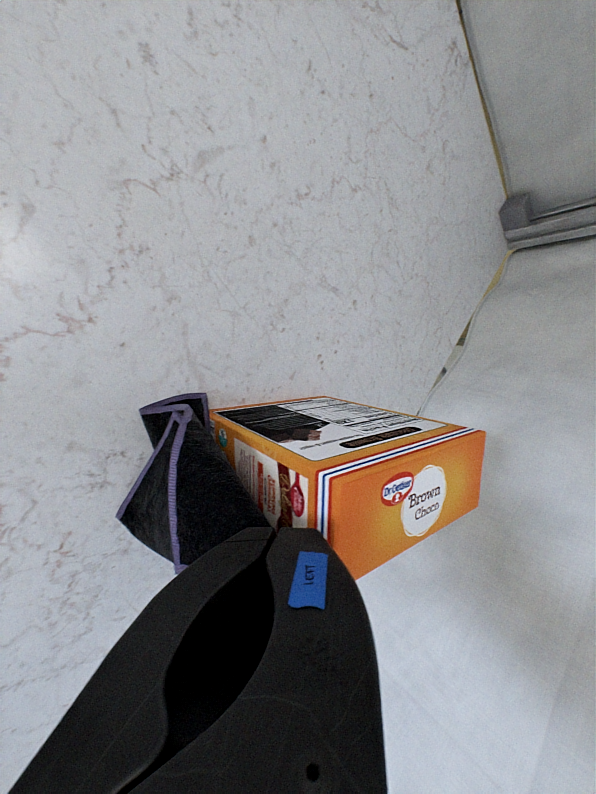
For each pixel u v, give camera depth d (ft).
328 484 0.503
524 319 1.616
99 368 0.797
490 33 1.408
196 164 0.862
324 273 1.165
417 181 1.391
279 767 0.176
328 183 1.121
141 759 0.185
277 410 0.972
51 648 0.820
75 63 0.693
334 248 1.176
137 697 0.217
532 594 0.994
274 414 0.920
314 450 0.624
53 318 0.731
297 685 0.214
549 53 1.361
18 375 0.709
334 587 0.298
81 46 0.695
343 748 0.181
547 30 1.314
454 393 1.588
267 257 1.023
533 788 0.796
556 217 1.704
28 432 0.733
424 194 1.430
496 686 0.917
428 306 1.564
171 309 0.876
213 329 0.953
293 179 1.039
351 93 1.125
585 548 0.972
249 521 0.508
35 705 0.817
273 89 0.958
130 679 0.229
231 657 0.327
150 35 0.764
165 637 0.258
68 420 0.774
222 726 0.196
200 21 0.821
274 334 1.078
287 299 1.088
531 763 0.818
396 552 0.611
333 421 0.848
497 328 1.701
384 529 0.577
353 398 1.345
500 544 1.104
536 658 0.902
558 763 0.788
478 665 0.961
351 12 1.079
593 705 0.796
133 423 0.860
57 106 0.685
